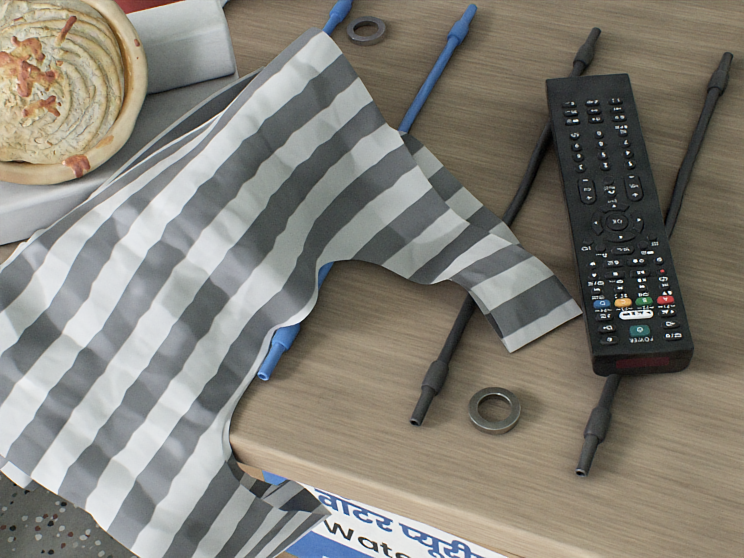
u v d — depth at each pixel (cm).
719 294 64.3
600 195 66.4
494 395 60.8
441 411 60.8
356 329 64.7
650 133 72.6
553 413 60.2
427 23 81.1
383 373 62.6
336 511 121.9
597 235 64.5
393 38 80.4
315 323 65.1
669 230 66.7
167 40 71.2
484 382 61.8
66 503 148.7
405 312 65.1
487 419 60.3
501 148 72.8
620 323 60.6
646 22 79.4
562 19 80.3
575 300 64.8
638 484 57.3
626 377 61.3
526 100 75.4
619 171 67.5
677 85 75.2
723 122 72.7
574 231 64.8
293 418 61.3
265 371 62.3
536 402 60.7
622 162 67.9
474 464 58.7
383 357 63.3
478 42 79.4
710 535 55.3
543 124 73.8
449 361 62.2
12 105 66.4
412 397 61.5
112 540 144.9
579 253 63.8
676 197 68.2
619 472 57.8
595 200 66.1
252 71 79.3
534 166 70.7
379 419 60.8
